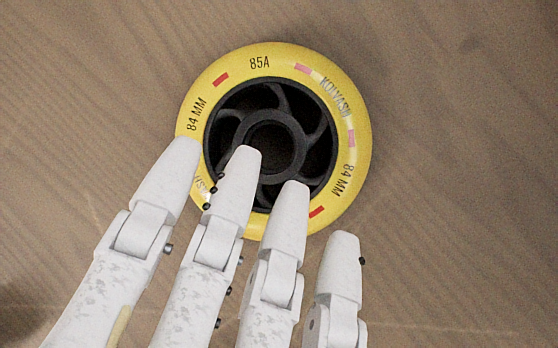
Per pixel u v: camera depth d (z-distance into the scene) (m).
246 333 0.087
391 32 0.150
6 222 0.178
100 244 0.086
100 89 0.164
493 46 0.148
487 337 0.167
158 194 0.098
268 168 0.153
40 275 0.181
